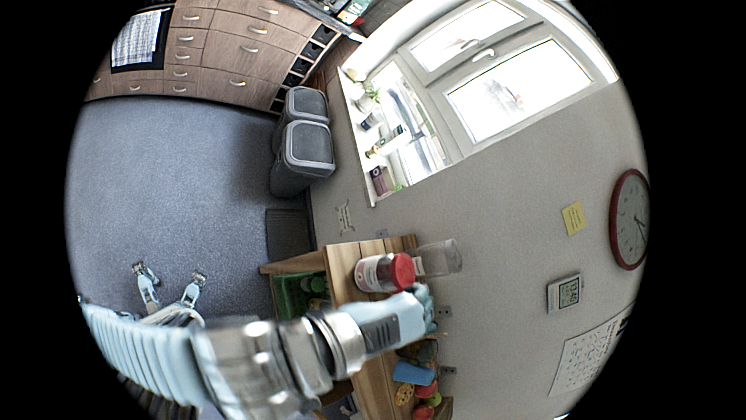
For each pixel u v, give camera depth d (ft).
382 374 1.018
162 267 1.628
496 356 1.054
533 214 1.073
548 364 0.512
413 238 1.932
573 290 0.591
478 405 0.902
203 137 2.760
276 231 3.416
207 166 2.736
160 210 1.847
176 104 2.267
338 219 3.210
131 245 1.219
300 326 0.311
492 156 1.387
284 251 3.395
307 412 0.292
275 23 1.765
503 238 1.290
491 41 1.511
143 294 0.893
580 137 0.601
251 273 2.793
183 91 2.091
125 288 0.857
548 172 0.946
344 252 1.237
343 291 1.114
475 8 1.484
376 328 0.408
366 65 3.566
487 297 1.324
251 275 2.779
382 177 2.555
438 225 1.832
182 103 2.394
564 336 0.515
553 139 0.864
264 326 0.262
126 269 1.001
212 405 0.969
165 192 1.982
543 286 0.897
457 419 0.982
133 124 1.345
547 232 0.949
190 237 2.190
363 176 2.633
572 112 0.613
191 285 1.497
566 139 0.744
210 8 0.853
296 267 1.522
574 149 0.686
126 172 1.282
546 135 0.918
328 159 2.855
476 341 1.288
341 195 3.181
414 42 2.698
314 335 0.309
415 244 1.921
